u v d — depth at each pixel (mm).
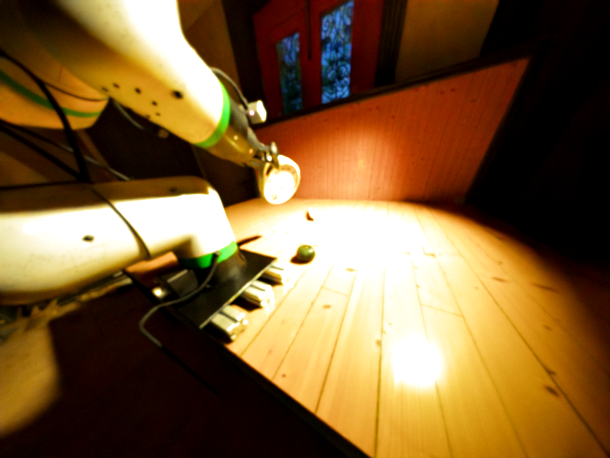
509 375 210
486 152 791
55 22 105
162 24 137
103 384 871
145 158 1787
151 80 143
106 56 120
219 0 1194
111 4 112
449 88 756
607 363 213
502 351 235
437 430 173
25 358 1044
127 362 966
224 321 280
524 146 1580
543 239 1816
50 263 155
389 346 255
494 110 726
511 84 673
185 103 173
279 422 685
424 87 792
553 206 1673
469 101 747
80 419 747
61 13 103
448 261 441
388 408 192
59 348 1089
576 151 1450
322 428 520
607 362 214
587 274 357
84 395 832
